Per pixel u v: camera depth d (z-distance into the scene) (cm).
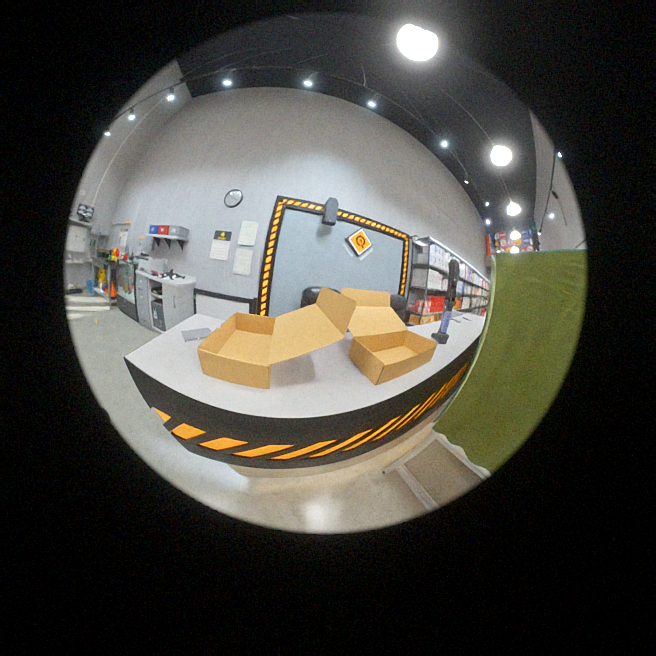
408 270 246.6
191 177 127.8
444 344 37.1
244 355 24.8
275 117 160.9
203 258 149.6
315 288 163.5
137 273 71.4
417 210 257.6
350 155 209.1
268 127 160.5
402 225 241.5
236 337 31.3
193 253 143.6
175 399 6.2
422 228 261.4
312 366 27.4
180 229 115.1
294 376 22.7
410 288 249.7
